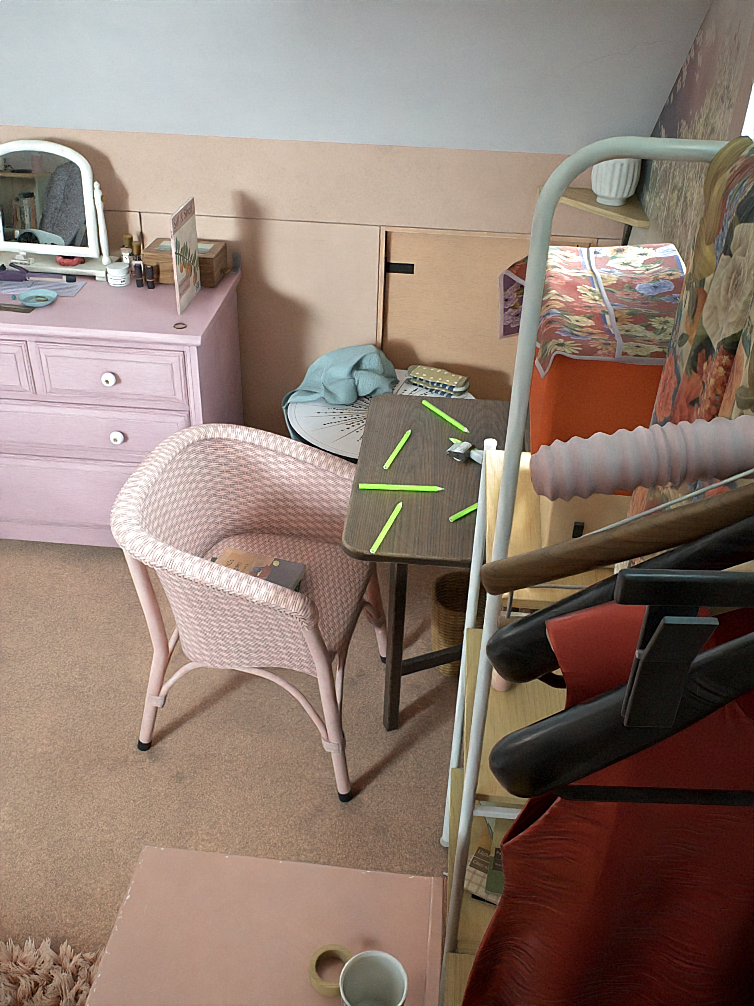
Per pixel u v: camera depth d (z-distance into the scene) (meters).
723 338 0.759
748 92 1.498
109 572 2.885
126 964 1.205
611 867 0.638
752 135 1.508
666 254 1.292
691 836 0.617
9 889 1.980
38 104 2.623
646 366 1.062
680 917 0.670
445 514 1.856
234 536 2.369
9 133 2.763
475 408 2.235
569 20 2.092
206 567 1.873
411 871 2.045
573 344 1.055
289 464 2.312
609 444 0.609
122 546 1.910
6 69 2.464
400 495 1.910
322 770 2.269
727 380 0.767
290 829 2.126
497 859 1.742
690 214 2.042
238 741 2.337
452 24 2.138
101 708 2.416
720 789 0.576
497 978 0.768
